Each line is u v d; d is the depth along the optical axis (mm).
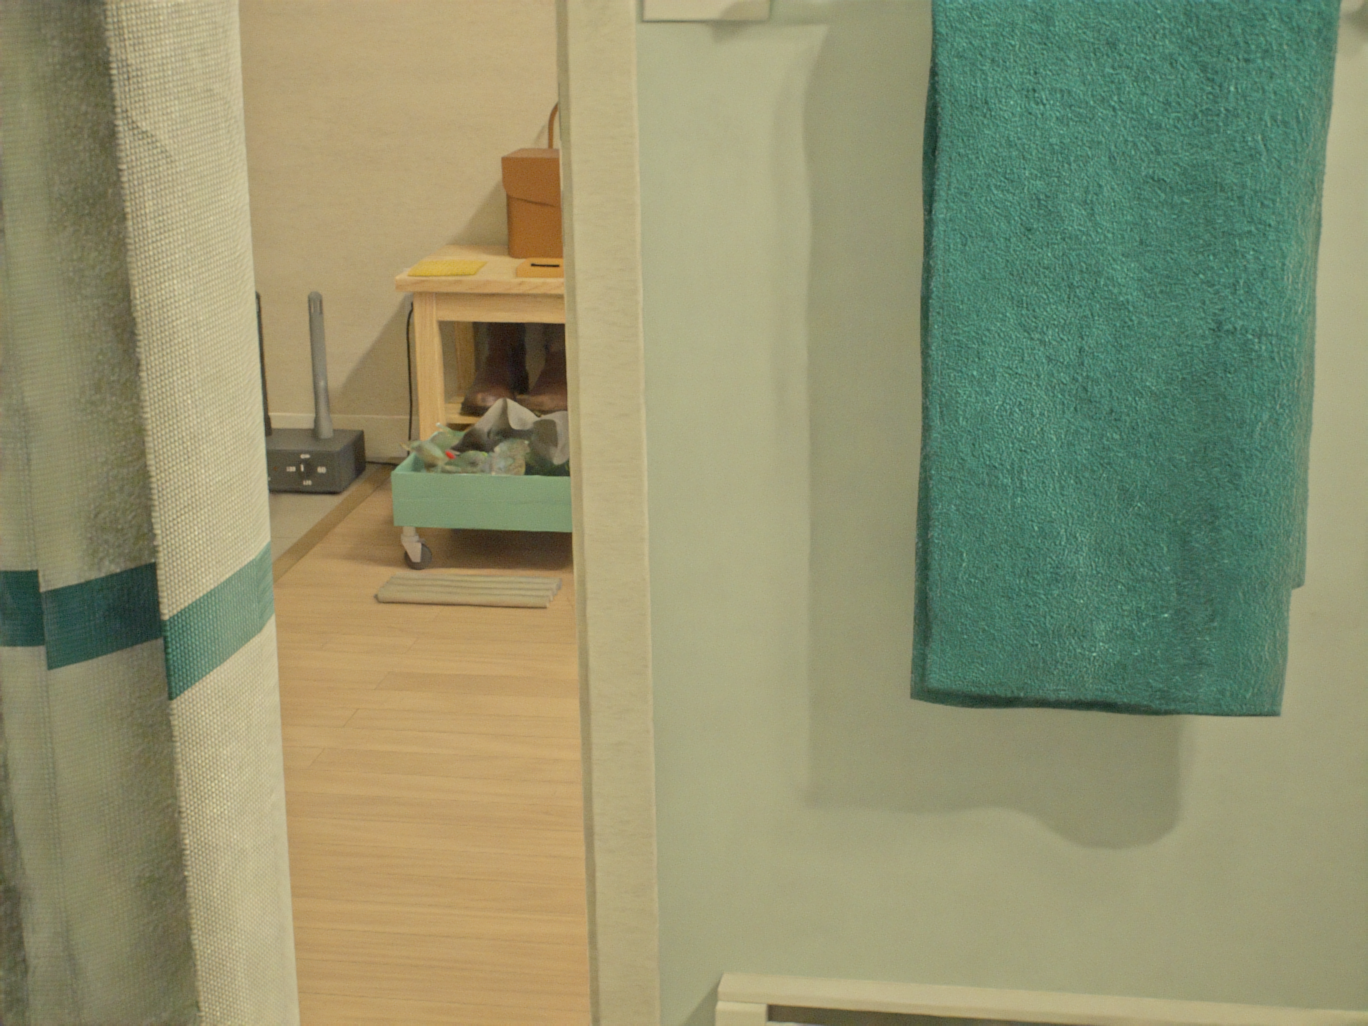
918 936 2455
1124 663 2226
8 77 529
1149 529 2190
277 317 5182
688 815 2461
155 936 603
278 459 4937
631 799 2451
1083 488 2185
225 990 582
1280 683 2200
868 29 2210
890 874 2441
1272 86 2054
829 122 2240
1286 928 2384
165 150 530
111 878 589
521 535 4650
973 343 2154
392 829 3337
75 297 551
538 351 5103
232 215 566
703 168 2272
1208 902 2391
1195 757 2351
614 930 2496
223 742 575
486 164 5009
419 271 4730
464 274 4713
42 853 601
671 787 2456
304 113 5045
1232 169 2077
